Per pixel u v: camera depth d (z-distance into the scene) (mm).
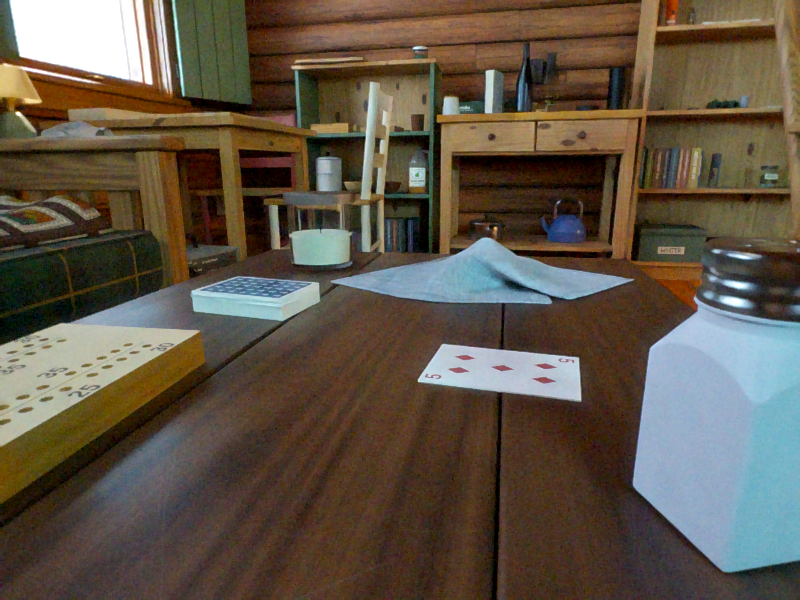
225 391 279
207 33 2594
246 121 1732
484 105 2361
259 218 3261
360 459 213
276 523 176
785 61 1094
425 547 164
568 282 521
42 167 1149
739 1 2418
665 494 174
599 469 205
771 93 2483
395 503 185
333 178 2842
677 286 2425
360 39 2856
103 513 181
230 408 259
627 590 147
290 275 575
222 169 1741
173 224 1126
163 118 1701
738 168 2592
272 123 1922
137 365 261
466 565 156
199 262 1425
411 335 369
